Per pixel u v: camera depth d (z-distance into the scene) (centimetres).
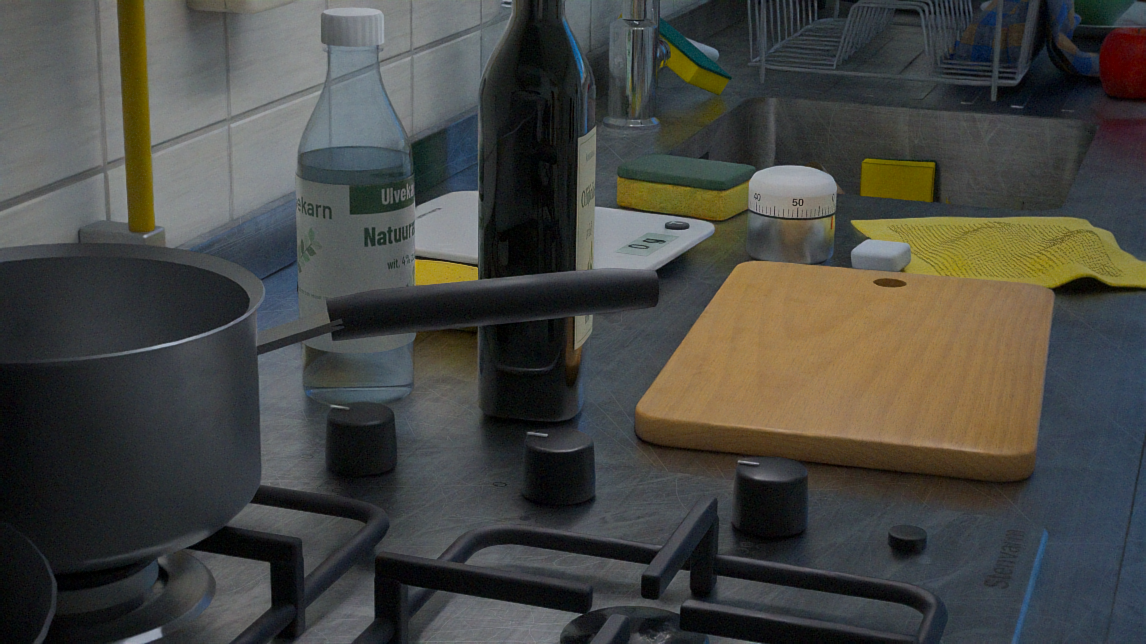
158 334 88.3
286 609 79.3
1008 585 86.3
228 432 78.4
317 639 80.3
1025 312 122.9
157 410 75.0
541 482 93.9
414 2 155.1
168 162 121.9
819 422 103.1
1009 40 207.7
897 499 97.3
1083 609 85.5
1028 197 194.6
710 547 84.2
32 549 66.5
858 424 102.9
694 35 230.8
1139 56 199.8
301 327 82.1
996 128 194.0
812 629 72.6
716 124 189.0
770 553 89.3
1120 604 85.4
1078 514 95.8
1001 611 83.8
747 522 91.1
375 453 97.2
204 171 126.3
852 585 82.8
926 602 80.9
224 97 127.7
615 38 181.5
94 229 112.8
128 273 87.8
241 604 83.3
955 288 127.9
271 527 91.2
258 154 133.0
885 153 198.2
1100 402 111.7
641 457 102.2
